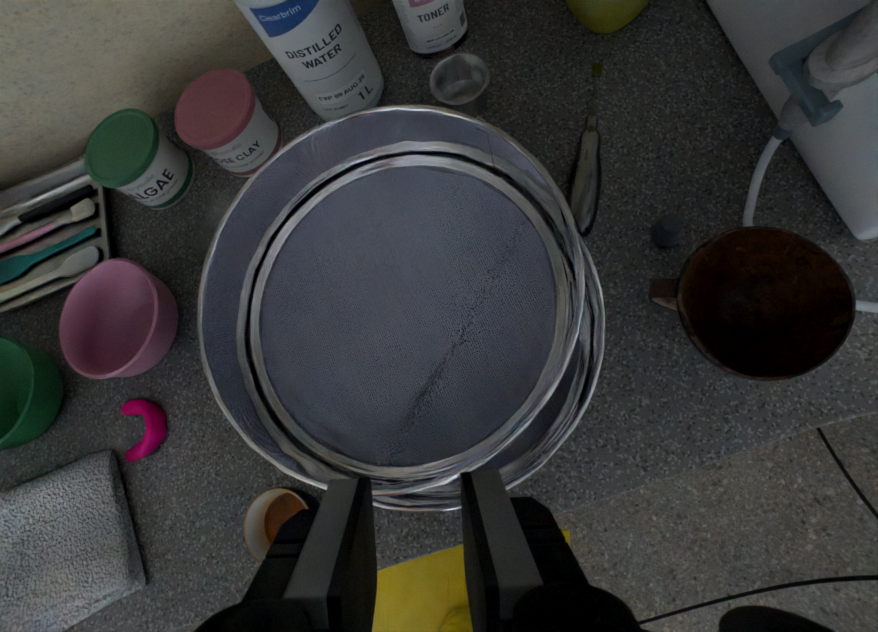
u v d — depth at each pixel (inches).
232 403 13.48
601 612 2.02
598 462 17.35
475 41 21.99
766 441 16.31
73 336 21.13
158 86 24.54
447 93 21.65
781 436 16.24
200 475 20.58
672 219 17.47
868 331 16.33
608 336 18.15
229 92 20.58
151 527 20.59
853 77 12.77
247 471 20.16
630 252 18.60
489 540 2.69
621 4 18.04
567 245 13.12
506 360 14.12
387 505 15.93
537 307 14.23
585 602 2.00
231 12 22.24
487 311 14.53
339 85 20.21
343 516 3.05
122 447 21.69
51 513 20.86
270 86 24.01
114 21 21.13
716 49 19.47
